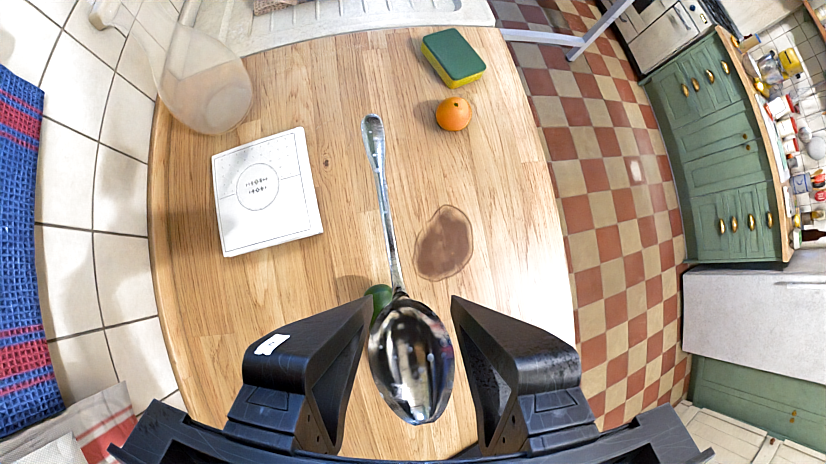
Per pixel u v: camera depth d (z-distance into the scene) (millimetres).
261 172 353
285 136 360
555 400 61
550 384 64
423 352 135
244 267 360
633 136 1504
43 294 105
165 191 342
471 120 411
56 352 105
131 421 156
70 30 103
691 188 1334
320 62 394
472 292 390
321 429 72
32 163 87
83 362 136
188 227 353
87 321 159
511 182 409
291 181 357
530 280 401
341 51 399
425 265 386
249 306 356
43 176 112
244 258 361
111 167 224
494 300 393
